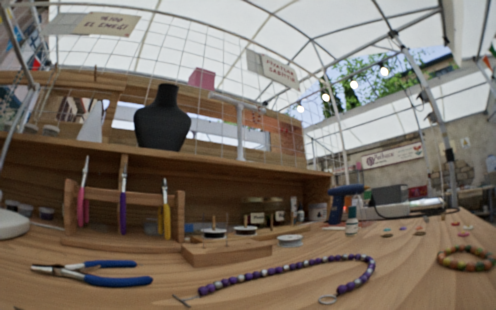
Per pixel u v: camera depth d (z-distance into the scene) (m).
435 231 0.150
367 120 2.881
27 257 0.097
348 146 4.018
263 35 1.514
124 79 0.504
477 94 0.830
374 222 0.386
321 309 0.086
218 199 0.611
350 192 0.451
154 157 0.395
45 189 0.351
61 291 0.075
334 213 0.486
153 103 0.491
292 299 0.111
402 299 0.057
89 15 0.499
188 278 0.166
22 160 0.318
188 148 0.724
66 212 0.207
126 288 0.118
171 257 0.239
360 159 3.813
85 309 0.067
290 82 1.028
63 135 0.492
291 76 1.054
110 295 0.098
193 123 2.718
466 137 1.315
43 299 0.054
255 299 0.120
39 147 0.291
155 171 0.533
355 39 1.231
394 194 0.483
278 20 1.346
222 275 0.180
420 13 0.463
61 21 0.432
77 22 0.478
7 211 0.155
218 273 0.186
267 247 0.254
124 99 0.758
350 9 0.851
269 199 0.599
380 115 2.597
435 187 1.946
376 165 3.372
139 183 0.504
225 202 0.621
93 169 0.443
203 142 0.760
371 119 2.805
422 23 0.532
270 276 0.171
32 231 0.179
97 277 0.110
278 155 0.945
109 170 0.467
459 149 1.471
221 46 1.597
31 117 0.419
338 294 0.101
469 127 1.237
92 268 0.133
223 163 0.459
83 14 0.491
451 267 0.052
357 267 0.145
